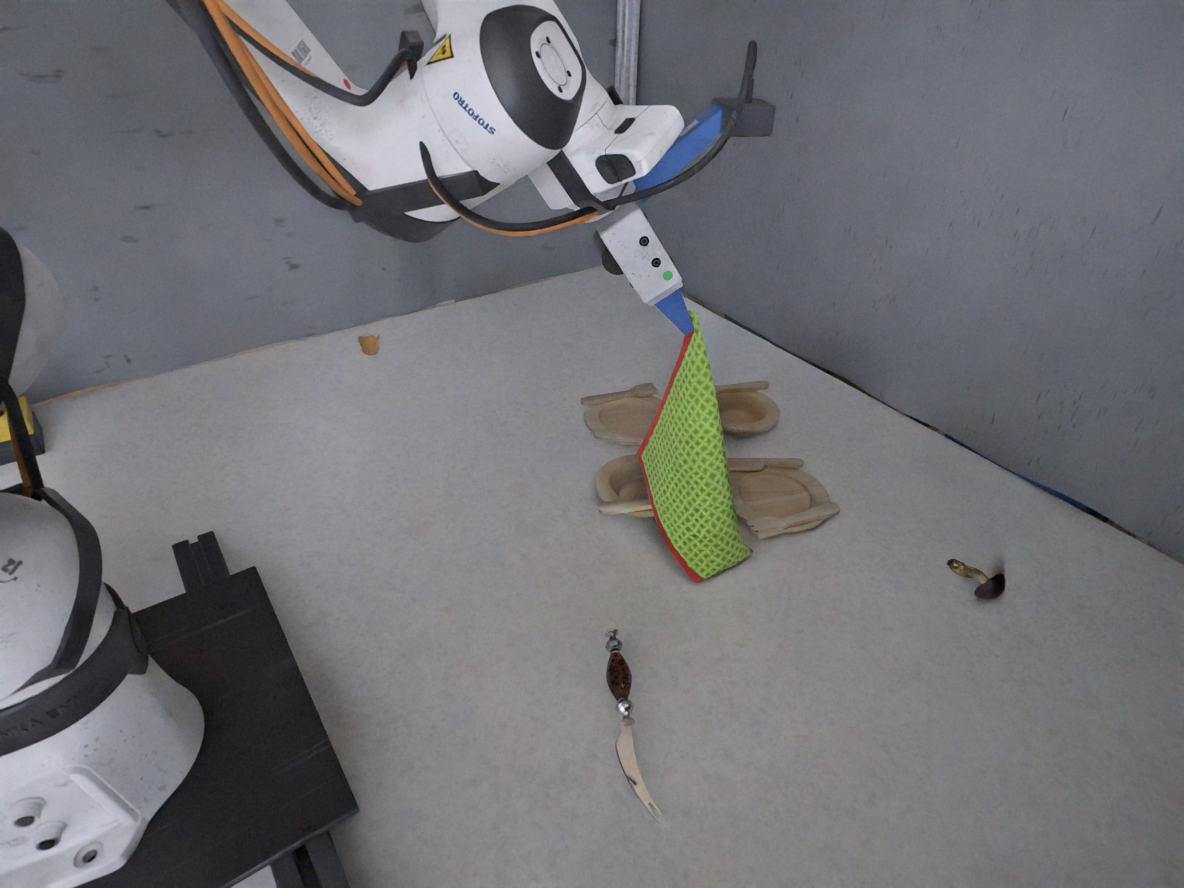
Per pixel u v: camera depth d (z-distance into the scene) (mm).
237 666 603
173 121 945
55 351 994
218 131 980
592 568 774
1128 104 717
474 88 422
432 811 554
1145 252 747
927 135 895
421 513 838
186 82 932
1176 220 718
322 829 497
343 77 468
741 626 714
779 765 594
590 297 1360
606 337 1225
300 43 432
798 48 1003
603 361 1155
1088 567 798
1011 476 933
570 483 893
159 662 604
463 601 730
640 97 1310
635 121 528
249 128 997
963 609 741
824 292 1104
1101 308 796
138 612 647
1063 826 559
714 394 695
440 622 706
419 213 490
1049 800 576
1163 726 635
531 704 634
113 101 896
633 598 740
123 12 863
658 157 515
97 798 459
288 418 993
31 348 396
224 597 665
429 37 1082
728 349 1202
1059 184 792
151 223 984
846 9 925
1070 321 825
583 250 1446
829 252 1072
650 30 1231
